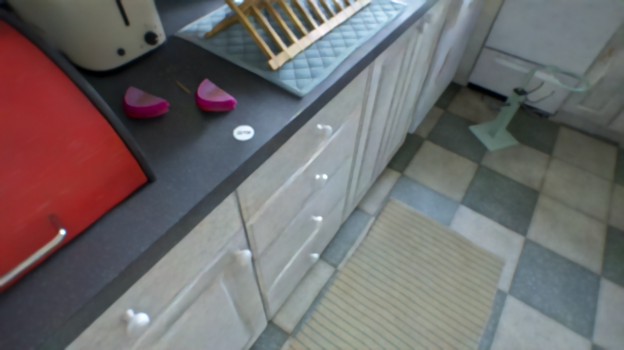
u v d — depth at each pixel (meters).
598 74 1.674
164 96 0.561
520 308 1.276
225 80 0.596
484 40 1.858
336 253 1.391
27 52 0.351
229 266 0.645
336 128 0.800
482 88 2.067
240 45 0.659
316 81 0.595
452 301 1.278
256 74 0.611
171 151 0.485
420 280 1.326
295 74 0.606
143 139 0.497
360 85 0.780
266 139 0.508
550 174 1.717
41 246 0.358
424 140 1.836
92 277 0.364
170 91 0.570
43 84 0.348
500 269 1.365
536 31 1.683
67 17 0.504
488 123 1.939
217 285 0.639
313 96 0.577
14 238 0.335
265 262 0.803
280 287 1.017
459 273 1.351
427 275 1.341
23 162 0.331
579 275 1.372
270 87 0.588
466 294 1.295
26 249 0.347
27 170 0.333
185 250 0.492
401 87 1.111
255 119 0.535
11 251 0.335
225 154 0.485
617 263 1.413
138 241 0.394
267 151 0.520
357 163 1.092
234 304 0.773
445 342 1.183
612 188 1.677
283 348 1.156
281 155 0.609
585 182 1.693
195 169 0.466
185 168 0.466
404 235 1.451
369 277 1.324
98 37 0.535
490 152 1.798
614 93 1.690
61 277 0.363
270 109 0.551
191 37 0.671
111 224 0.406
